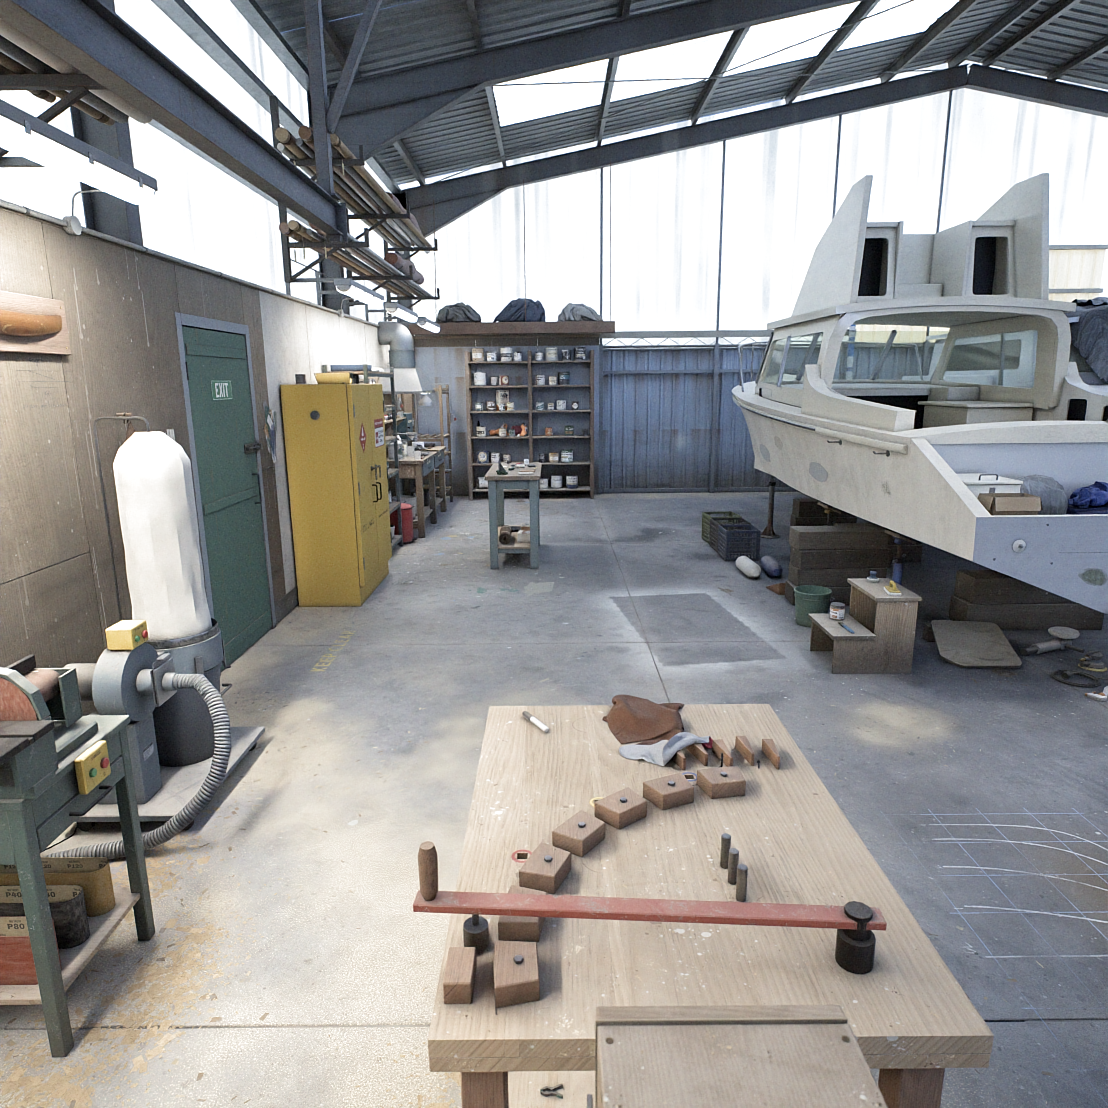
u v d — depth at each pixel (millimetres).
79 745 2159
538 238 11514
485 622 5735
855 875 1505
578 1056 1146
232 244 5541
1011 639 5248
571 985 1238
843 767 3542
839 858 1559
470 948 1265
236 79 5536
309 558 6086
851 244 6228
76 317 3328
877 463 5074
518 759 1981
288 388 5793
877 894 1449
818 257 7014
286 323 5982
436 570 7340
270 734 3935
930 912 2576
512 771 1920
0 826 1902
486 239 11505
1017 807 3199
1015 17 9319
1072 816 3129
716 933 1351
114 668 2923
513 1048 1142
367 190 6932
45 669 2171
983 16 9474
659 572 7178
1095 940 2440
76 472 3317
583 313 11168
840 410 5669
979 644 4932
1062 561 4108
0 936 2037
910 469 4679
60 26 1732
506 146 10636
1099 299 8269
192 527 3305
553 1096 1662
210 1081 1977
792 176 11324
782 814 1718
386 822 3136
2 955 2048
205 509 4543
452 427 11855
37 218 3079
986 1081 1955
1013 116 11143
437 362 11638
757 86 10317
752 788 1829
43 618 3093
